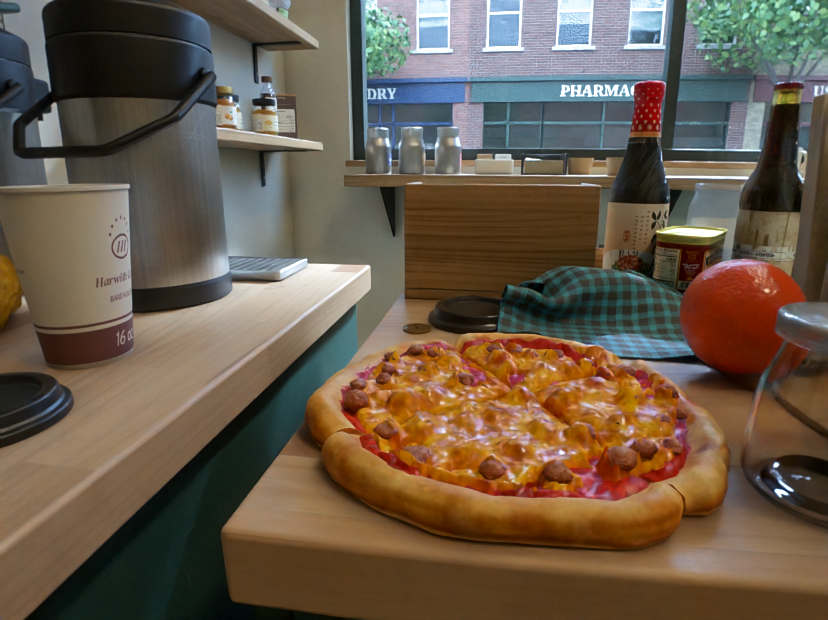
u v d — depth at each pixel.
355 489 0.224
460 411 0.280
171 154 0.505
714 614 0.184
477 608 0.198
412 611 0.203
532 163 1.668
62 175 0.929
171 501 0.337
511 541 0.197
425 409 0.289
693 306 0.345
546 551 0.196
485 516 0.196
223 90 1.206
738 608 0.182
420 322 0.494
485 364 0.358
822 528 0.205
